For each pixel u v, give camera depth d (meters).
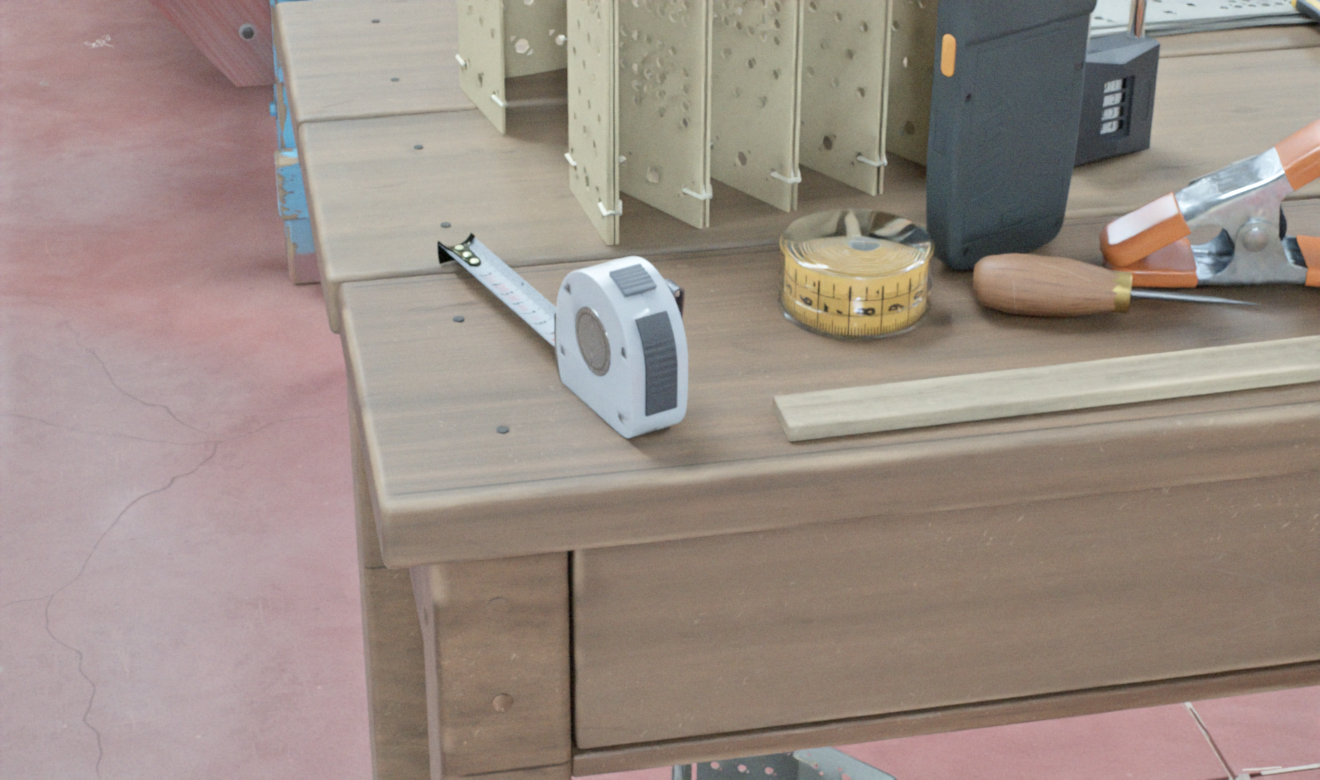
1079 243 1.160
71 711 2.140
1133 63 1.209
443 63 1.333
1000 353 1.072
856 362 1.065
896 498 1.011
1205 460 1.033
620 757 1.084
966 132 1.091
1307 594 1.115
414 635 1.533
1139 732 2.125
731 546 1.043
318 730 2.121
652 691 1.070
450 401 1.035
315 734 2.116
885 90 1.176
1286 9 1.386
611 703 1.069
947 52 1.075
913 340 1.081
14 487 2.441
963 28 1.063
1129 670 1.116
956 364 1.064
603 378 1.009
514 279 1.107
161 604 2.276
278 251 2.870
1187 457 1.030
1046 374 1.042
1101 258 1.147
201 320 2.730
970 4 1.056
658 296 0.994
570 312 1.020
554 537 0.989
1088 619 1.098
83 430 2.533
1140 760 2.093
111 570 2.321
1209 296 1.088
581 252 1.149
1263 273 1.111
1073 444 1.016
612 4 1.099
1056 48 1.100
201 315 2.739
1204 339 1.083
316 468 2.475
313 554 2.346
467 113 1.279
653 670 1.065
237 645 2.223
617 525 0.992
